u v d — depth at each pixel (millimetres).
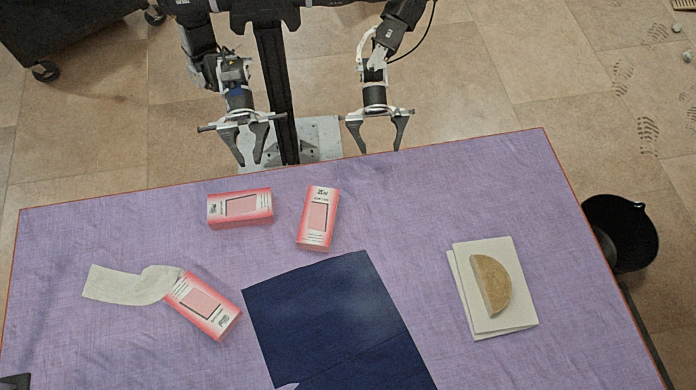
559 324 1001
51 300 979
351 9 2554
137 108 2182
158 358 934
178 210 1088
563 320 1005
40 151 2051
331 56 2386
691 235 1994
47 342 939
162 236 1056
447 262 1056
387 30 1003
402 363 947
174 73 2290
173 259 1032
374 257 1054
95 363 925
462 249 1051
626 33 2560
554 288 1038
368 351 955
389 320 987
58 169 2013
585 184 2091
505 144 1216
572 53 2470
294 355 946
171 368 927
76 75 2258
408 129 2191
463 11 2585
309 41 2428
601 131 2235
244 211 1047
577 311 1016
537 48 2476
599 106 2307
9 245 1844
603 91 2355
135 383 911
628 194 2077
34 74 2148
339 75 2329
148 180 2006
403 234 1084
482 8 2603
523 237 1094
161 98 2215
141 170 2028
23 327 951
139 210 1084
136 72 2283
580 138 2210
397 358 951
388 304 1003
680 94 2368
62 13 2184
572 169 2126
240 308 988
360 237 1076
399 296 1015
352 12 2543
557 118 2260
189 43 976
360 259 1048
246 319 978
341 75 2329
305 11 2531
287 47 2402
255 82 2285
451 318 997
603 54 2476
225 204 1054
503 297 976
